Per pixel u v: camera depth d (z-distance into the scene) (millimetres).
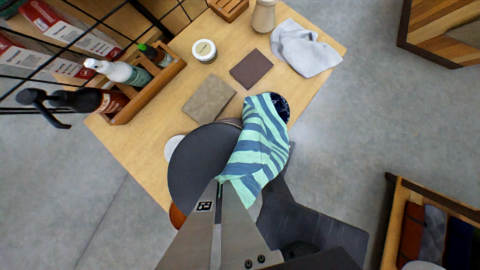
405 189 979
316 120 1192
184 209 157
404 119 1232
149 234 946
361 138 1175
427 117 1247
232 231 77
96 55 349
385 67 1343
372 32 1429
